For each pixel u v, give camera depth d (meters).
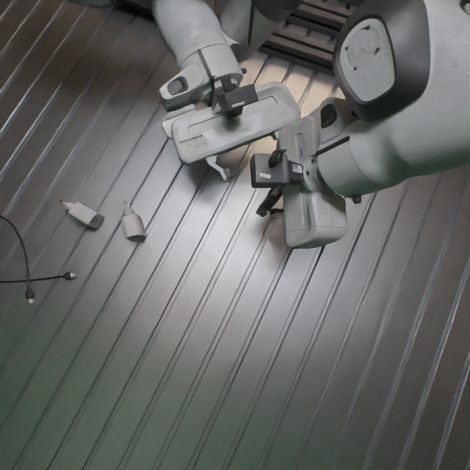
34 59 0.675
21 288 0.587
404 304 0.571
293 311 0.580
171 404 0.537
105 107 0.665
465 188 0.620
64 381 0.556
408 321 0.565
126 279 0.580
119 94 0.658
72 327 0.563
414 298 0.573
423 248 0.592
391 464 0.519
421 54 0.238
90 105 0.653
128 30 0.690
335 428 0.530
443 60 0.235
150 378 0.546
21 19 0.696
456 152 0.250
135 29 0.691
